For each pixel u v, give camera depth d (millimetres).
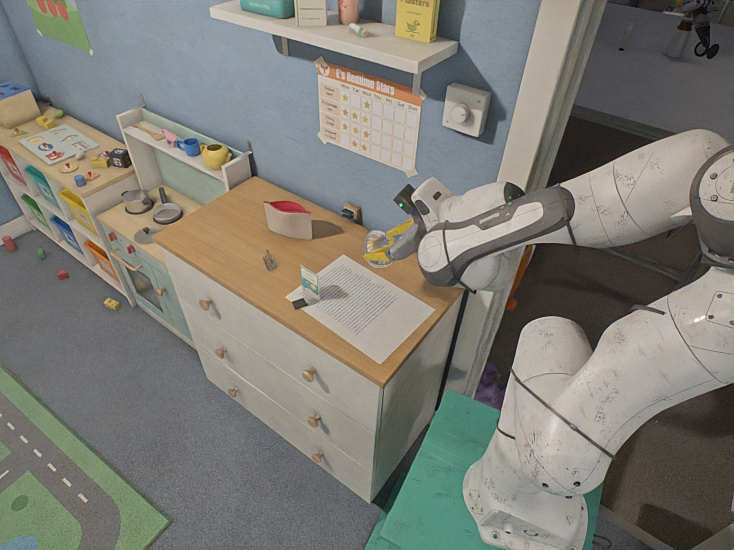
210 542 1436
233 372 1532
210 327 1426
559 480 534
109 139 2008
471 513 835
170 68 1509
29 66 2184
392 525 820
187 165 1738
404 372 1104
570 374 597
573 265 2412
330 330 1063
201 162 1537
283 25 944
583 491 541
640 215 554
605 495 1566
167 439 1677
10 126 2058
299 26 941
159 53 1500
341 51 891
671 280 2347
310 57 1138
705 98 2009
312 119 1251
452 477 885
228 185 1471
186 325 1853
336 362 1051
